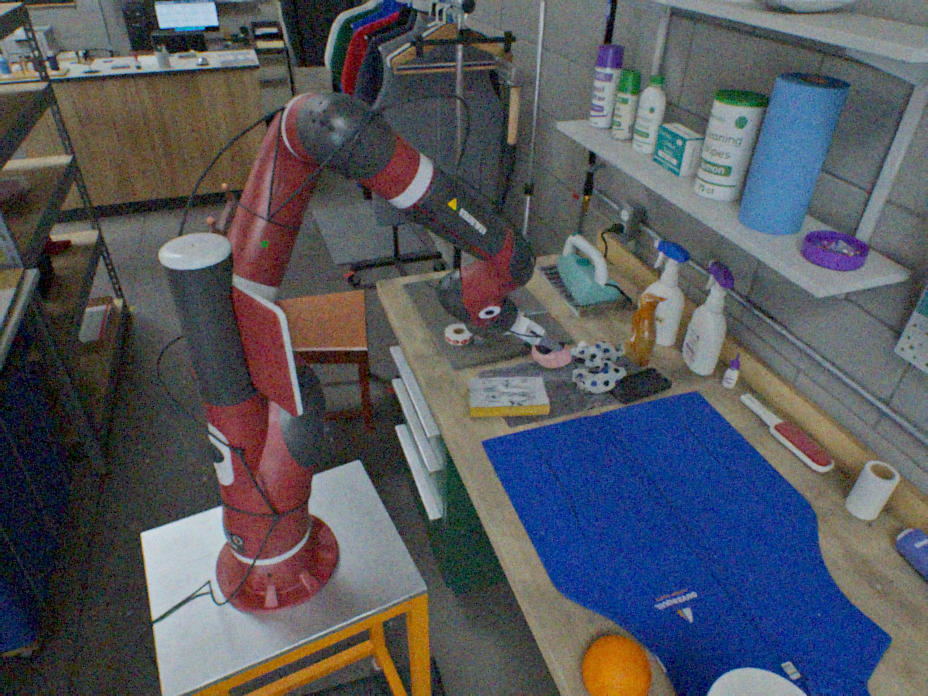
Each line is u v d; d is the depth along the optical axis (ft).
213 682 3.028
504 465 4.105
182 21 18.606
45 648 6.070
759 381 4.757
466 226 3.254
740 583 3.403
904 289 3.585
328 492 4.006
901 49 2.634
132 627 6.282
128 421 8.777
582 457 4.172
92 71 12.800
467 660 6.089
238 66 13.458
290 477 3.001
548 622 3.234
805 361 4.395
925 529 3.637
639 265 6.023
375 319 11.031
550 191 7.724
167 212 14.651
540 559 3.536
